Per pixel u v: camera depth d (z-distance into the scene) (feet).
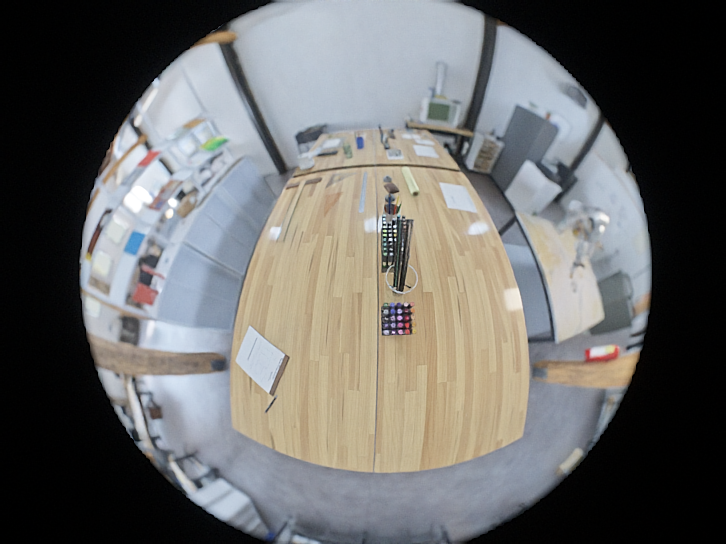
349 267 2.150
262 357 1.670
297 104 5.376
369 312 1.872
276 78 3.407
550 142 2.485
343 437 1.217
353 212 2.594
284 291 2.086
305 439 1.194
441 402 1.313
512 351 1.399
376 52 2.698
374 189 2.833
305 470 2.486
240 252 5.489
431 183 2.835
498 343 1.492
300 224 2.610
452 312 1.760
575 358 2.478
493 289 1.805
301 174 3.536
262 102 4.591
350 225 2.470
